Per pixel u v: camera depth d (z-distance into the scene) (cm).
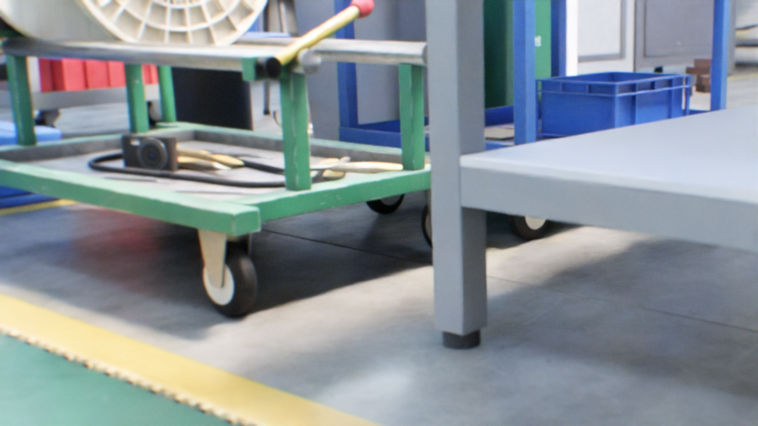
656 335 131.4
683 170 109.6
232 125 250.8
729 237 100.8
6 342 127.6
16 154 183.1
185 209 133.4
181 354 124.7
